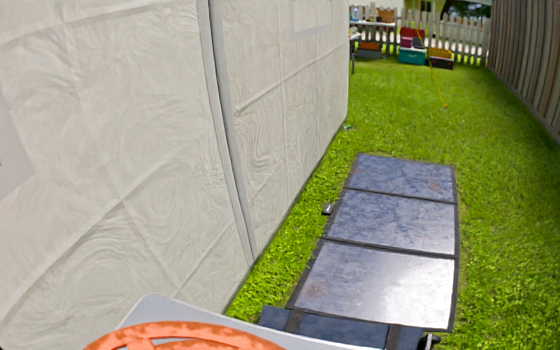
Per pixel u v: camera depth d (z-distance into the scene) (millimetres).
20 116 257
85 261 389
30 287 282
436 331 876
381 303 1021
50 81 285
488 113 2640
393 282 1105
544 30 2030
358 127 2328
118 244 459
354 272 1166
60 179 337
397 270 1157
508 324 832
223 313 900
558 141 1961
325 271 1178
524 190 1535
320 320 902
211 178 718
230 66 677
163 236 578
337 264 1208
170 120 539
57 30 262
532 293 919
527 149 1984
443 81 3507
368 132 2236
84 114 355
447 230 1334
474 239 1252
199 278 735
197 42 545
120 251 465
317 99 1417
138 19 385
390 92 3025
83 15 288
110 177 427
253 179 937
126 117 434
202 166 673
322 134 1631
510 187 1600
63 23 265
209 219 742
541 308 849
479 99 2969
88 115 362
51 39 260
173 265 621
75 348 341
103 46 346
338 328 865
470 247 1230
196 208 680
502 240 1231
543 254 1102
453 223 1372
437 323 906
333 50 1534
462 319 906
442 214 1435
